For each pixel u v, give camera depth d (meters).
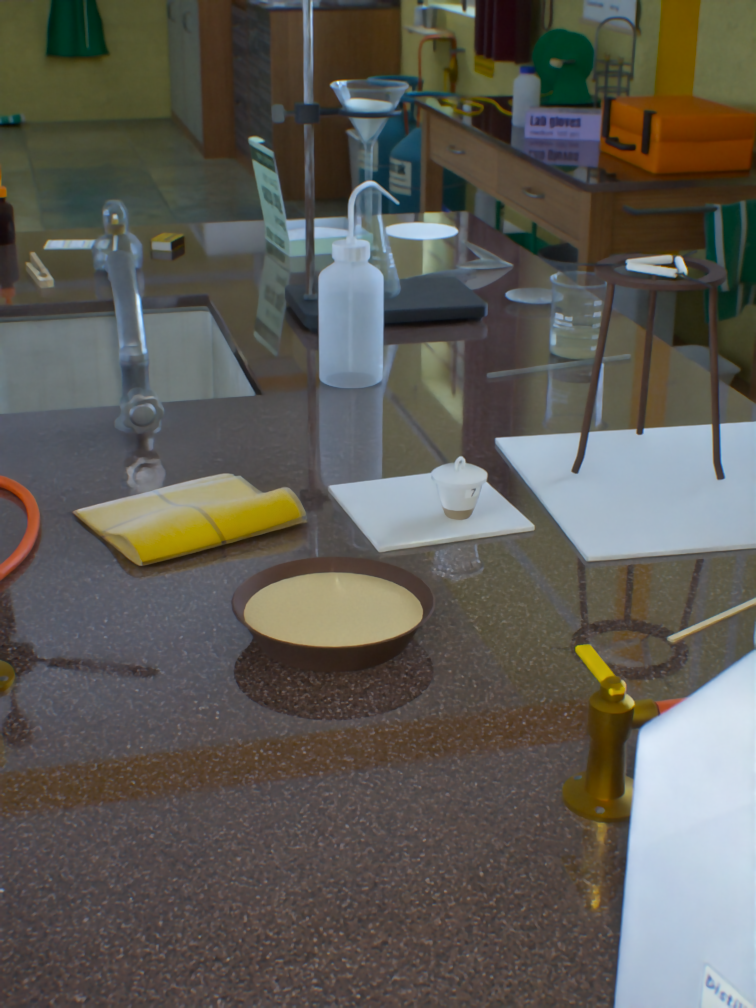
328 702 1.058
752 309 3.950
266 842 0.904
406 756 0.994
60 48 9.346
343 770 0.978
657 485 1.429
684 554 1.297
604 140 3.809
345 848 0.899
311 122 1.886
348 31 6.995
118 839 0.905
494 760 0.990
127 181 7.650
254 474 1.464
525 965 0.803
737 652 1.132
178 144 8.733
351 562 1.210
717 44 4.006
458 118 4.361
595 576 1.254
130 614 1.183
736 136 3.553
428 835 0.912
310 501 1.401
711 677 1.096
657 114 3.527
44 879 0.868
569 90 4.632
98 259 2.286
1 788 0.955
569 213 3.632
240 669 1.102
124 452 1.517
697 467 1.474
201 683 1.082
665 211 3.438
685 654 1.129
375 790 0.956
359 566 1.208
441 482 1.326
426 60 6.685
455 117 4.379
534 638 1.151
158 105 9.671
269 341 1.886
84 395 2.118
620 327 1.959
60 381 2.102
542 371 1.780
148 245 2.376
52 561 1.273
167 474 1.462
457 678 1.092
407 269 2.242
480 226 2.527
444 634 1.156
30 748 0.999
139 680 1.085
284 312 2.013
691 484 1.432
